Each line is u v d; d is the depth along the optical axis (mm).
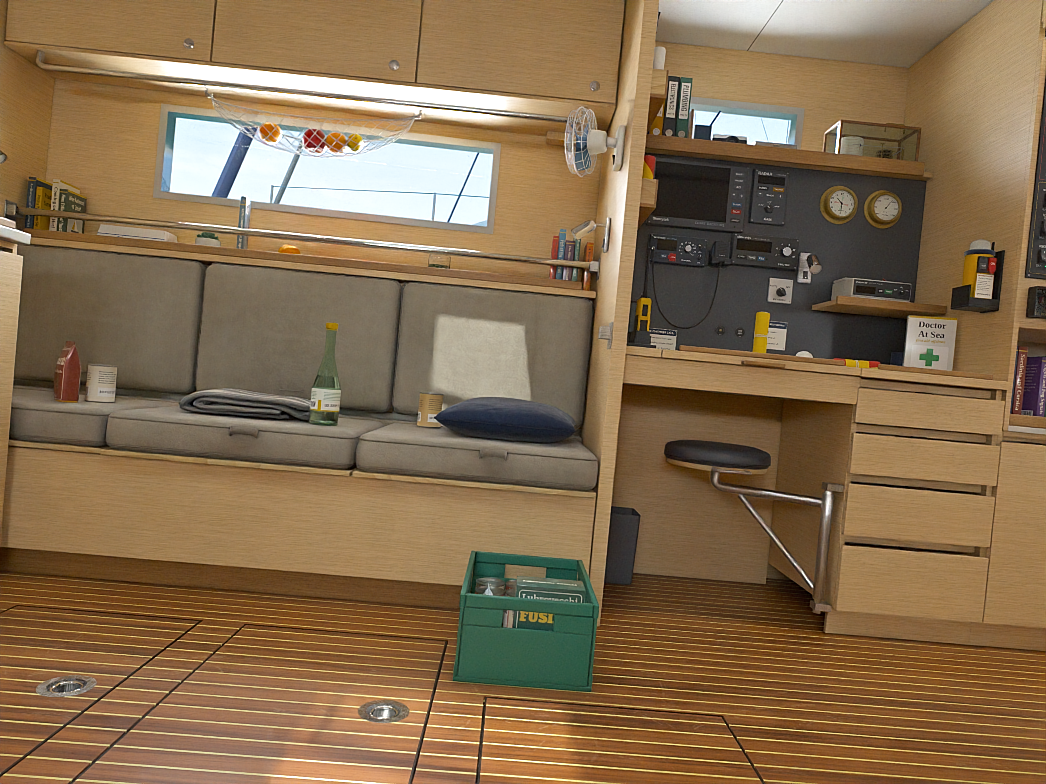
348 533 1990
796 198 2607
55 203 2523
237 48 2388
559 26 2414
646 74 1987
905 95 2831
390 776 1178
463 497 1997
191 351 2475
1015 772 1388
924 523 2093
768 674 1774
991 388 2079
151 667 1496
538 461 1973
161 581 2029
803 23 2573
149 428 1943
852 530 2088
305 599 2012
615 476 2630
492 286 2510
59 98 2643
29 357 2453
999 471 2095
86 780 1092
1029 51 2128
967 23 2455
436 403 2318
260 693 1426
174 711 1324
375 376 2485
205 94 2416
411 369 2488
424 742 1296
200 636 1683
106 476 1970
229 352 2469
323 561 1990
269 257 2490
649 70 1987
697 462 2188
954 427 2089
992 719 1628
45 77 2591
